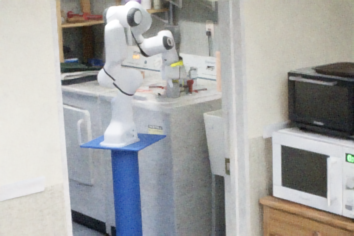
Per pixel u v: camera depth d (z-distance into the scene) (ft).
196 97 17.106
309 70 11.488
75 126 19.006
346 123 10.944
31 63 9.762
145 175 17.434
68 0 21.979
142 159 17.404
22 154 9.916
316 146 11.153
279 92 12.053
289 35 11.970
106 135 15.919
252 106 11.808
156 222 17.467
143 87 18.505
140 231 16.608
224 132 12.152
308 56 12.257
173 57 16.973
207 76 18.351
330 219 11.087
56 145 10.155
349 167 10.785
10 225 9.995
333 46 12.412
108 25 15.559
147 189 17.478
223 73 11.887
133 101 17.222
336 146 10.885
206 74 18.383
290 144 11.512
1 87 9.601
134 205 16.390
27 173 10.000
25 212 10.080
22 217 10.069
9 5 9.460
